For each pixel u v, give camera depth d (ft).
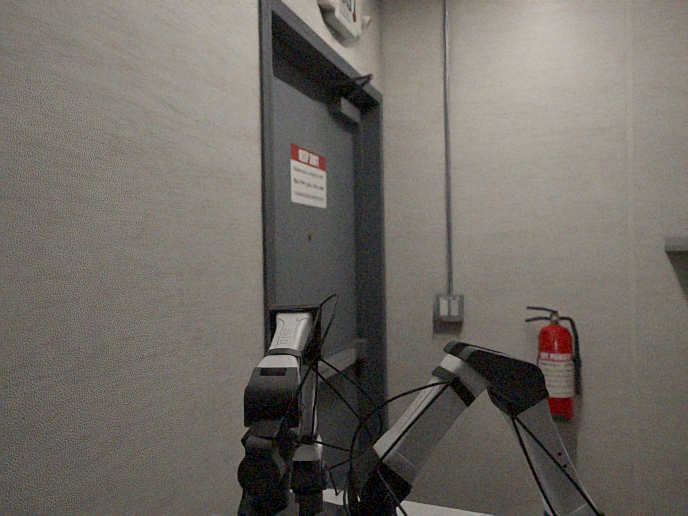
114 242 3.115
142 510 3.299
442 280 7.753
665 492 6.751
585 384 7.071
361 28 6.808
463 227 7.637
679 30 6.663
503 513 7.466
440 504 7.788
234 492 4.230
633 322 6.855
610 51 6.940
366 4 7.437
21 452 2.568
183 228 3.692
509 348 7.418
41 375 2.668
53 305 2.735
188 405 3.716
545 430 2.571
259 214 4.646
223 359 4.112
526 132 7.318
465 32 7.612
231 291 4.226
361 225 7.880
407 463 2.432
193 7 3.842
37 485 2.644
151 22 3.438
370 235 7.870
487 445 7.537
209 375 3.944
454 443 7.707
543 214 7.244
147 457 3.342
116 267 3.126
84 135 2.932
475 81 7.564
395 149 8.000
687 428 6.658
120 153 3.170
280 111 5.801
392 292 8.031
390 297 8.044
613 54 6.927
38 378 2.653
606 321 6.974
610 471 6.973
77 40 2.903
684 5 6.644
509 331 7.416
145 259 3.347
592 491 7.052
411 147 7.909
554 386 6.776
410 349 7.935
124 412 3.170
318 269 6.669
